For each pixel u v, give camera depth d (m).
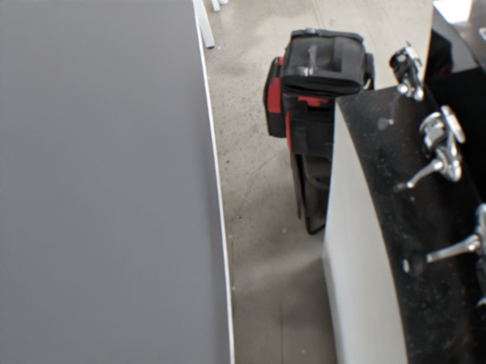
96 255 0.177
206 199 0.549
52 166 0.157
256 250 1.427
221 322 0.487
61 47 0.187
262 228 1.476
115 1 0.298
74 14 0.211
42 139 0.153
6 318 0.105
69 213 0.162
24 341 0.110
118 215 0.215
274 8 2.280
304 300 1.243
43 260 0.134
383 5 2.024
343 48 1.001
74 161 0.177
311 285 1.269
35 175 0.143
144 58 0.353
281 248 1.399
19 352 0.105
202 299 0.392
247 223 1.510
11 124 0.134
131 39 0.322
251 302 1.306
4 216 0.119
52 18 0.183
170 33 0.539
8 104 0.134
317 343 1.127
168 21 0.545
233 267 1.414
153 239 0.269
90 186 0.188
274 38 2.114
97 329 0.159
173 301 0.284
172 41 0.540
